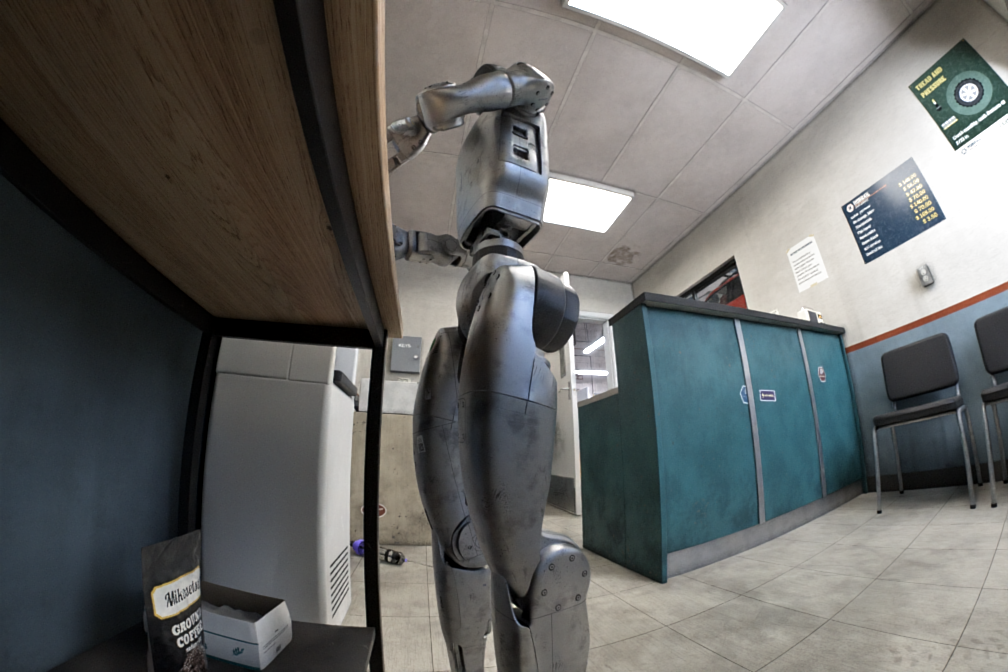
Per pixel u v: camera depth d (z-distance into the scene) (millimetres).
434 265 3938
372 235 403
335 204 287
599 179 2802
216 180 276
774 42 1447
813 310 1960
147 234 328
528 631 278
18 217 173
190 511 480
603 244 3745
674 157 2501
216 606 394
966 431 943
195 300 531
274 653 344
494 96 491
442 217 3263
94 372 323
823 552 895
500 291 380
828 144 1802
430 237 665
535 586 298
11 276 174
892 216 1405
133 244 340
